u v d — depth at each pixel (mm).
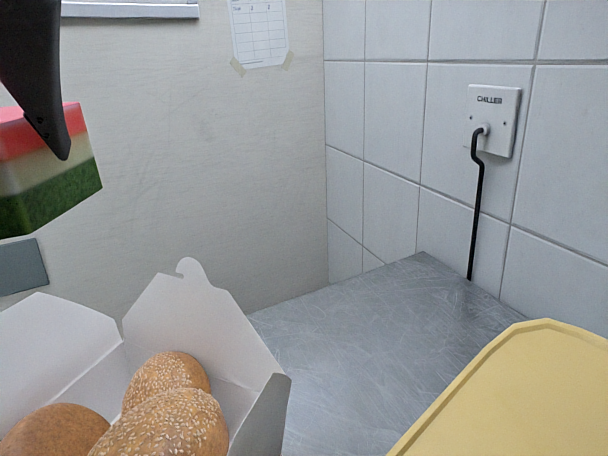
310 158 1036
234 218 976
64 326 355
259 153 960
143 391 322
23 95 170
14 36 146
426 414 232
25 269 774
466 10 551
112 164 804
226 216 963
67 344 355
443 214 666
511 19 491
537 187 496
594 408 236
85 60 732
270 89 927
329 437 370
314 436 372
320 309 554
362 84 829
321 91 996
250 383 343
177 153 862
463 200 618
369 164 858
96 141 778
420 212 723
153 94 805
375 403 403
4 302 779
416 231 743
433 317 527
